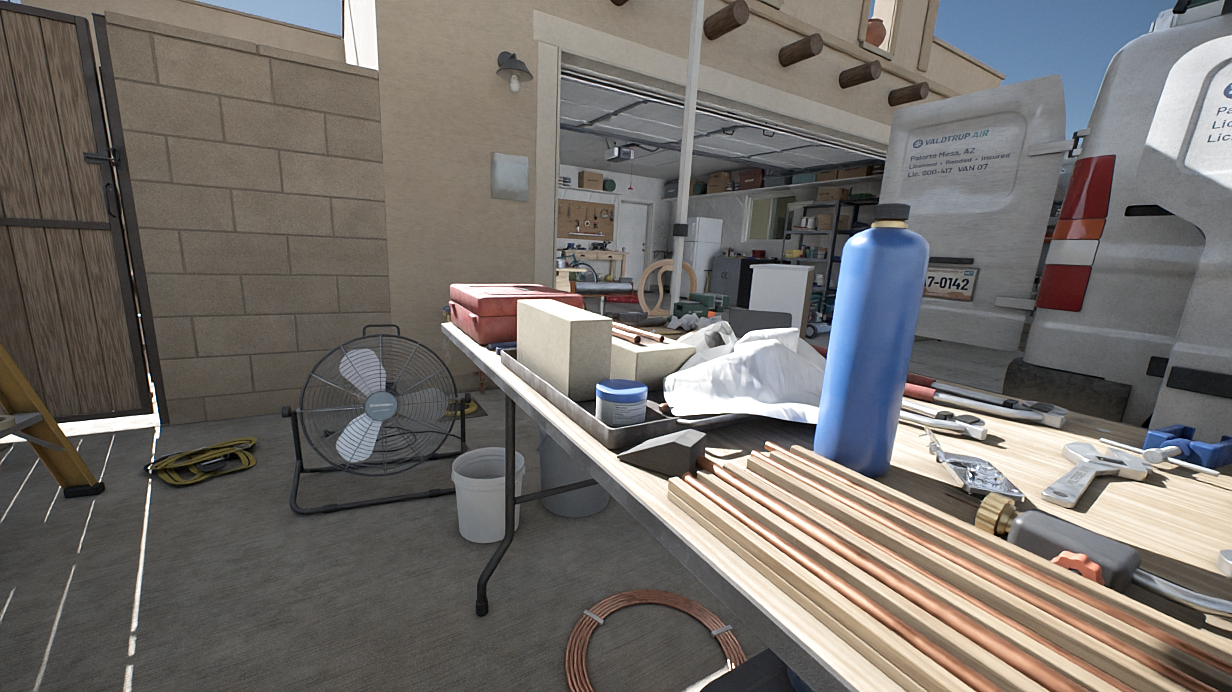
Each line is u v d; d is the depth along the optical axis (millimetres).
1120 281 1696
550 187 2934
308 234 2344
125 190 1996
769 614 273
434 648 1077
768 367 615
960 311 2281
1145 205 1659
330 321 2471
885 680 234
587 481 1273
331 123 2300
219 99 2077
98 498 1595
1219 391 1390
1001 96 2088
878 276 412
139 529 1444
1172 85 1499
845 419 445
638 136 5442
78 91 1888
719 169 8975
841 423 449
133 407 2172
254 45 2094
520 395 648
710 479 395
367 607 1186
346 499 1666
